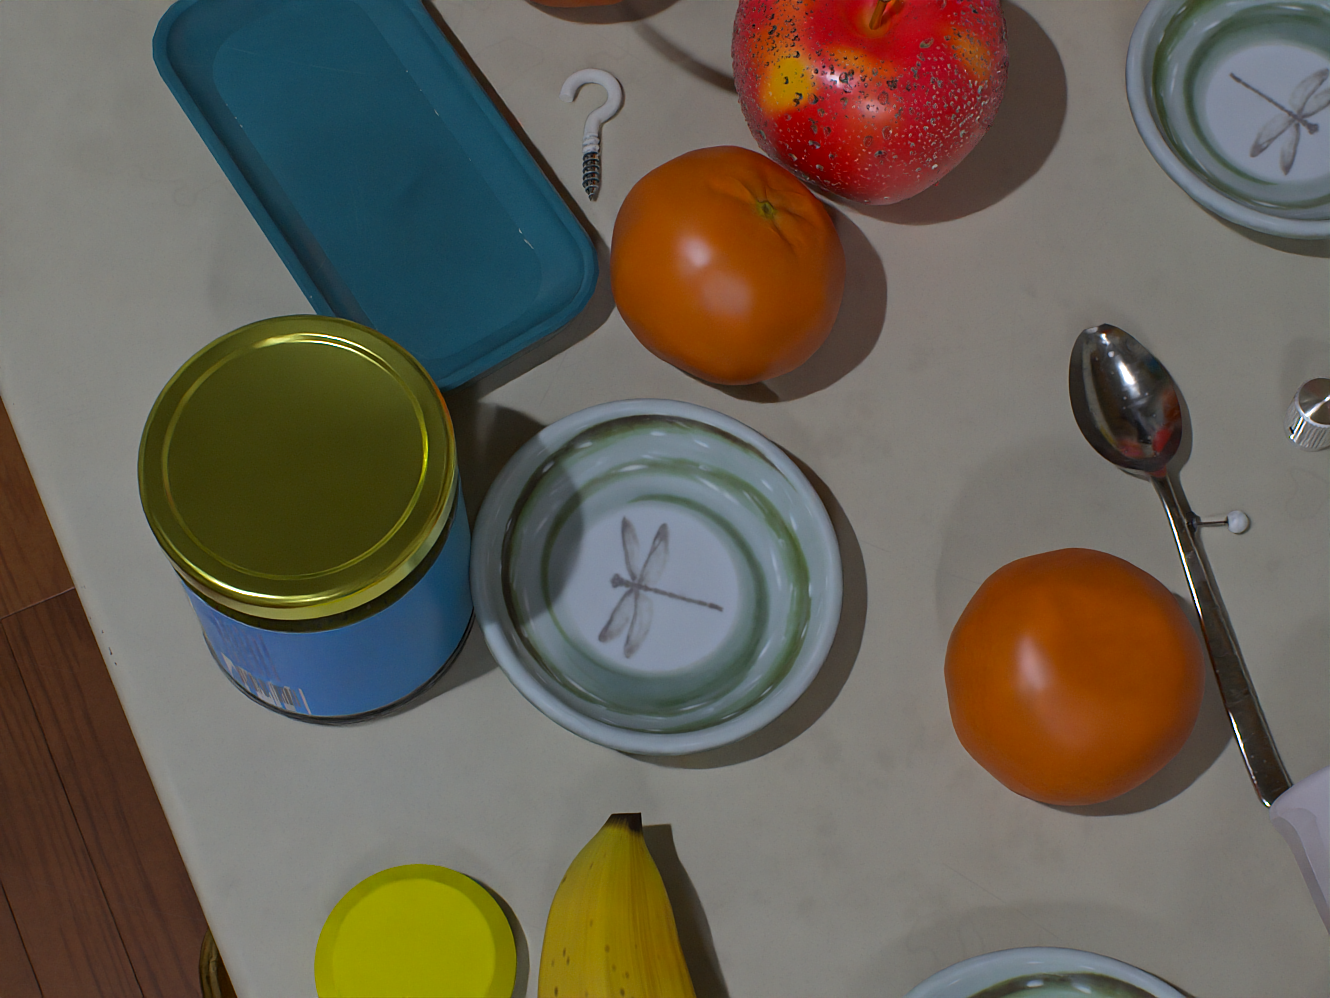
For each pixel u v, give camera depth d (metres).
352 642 0.584
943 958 0.615
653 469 0.653
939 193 0.701
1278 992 0.612
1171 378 0.679
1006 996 0.602
